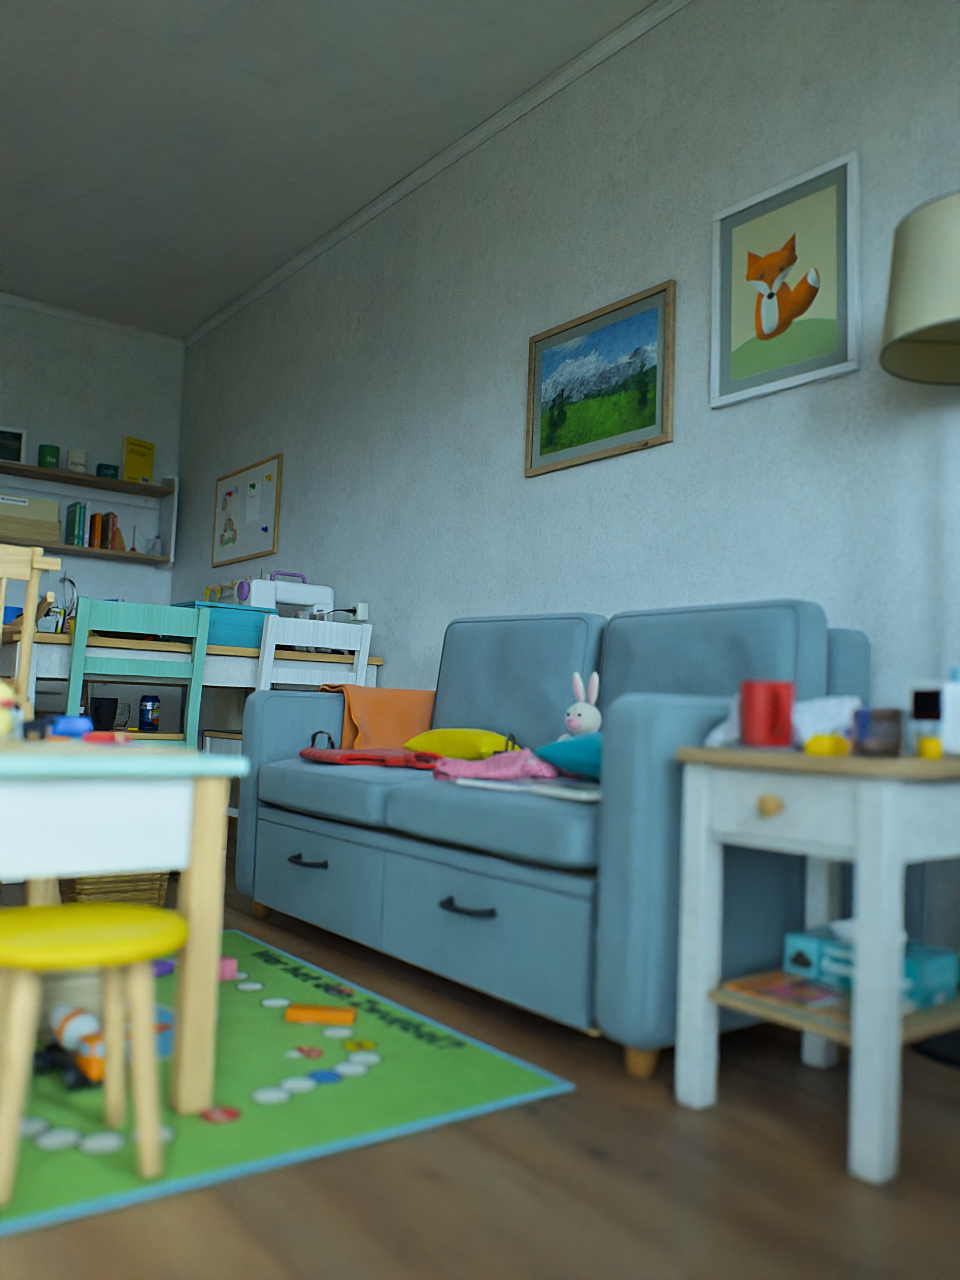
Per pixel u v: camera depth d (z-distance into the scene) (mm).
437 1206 1142
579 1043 1739
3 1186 1073
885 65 2284
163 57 3175
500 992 1800
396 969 2195
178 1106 1351
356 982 2077
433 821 1967
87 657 3058
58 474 5076
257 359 4931
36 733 1952
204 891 1378
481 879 1868
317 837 2366
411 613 3674
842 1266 1035
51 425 5268
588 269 3049
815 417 2371
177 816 1374
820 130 2415
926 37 2205
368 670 3763
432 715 2945
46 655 3091
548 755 2022
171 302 5174
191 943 1364
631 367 2857
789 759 1361
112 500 5434
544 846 1707
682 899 1506
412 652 3649
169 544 5432
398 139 3610
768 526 2455
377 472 3940
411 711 2906
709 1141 1346
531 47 3073
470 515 3432
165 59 3185
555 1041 1747
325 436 4306
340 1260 1018
